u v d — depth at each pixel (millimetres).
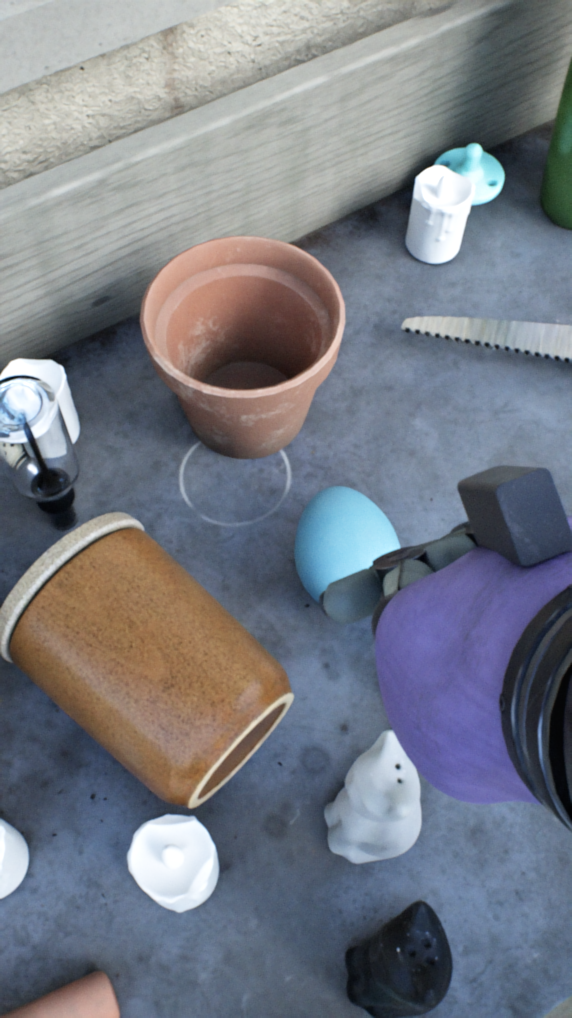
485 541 251
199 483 608
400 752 426
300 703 545
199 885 451
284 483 609
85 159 556
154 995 477
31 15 498
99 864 504
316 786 524
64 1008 449
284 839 511
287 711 543
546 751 187
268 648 559
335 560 523
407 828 476
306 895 499
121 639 461
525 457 620
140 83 626
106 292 633
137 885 500
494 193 681
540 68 700
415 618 247
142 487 607
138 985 479
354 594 323
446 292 681
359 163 671
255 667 470
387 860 507
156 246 625
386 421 631
